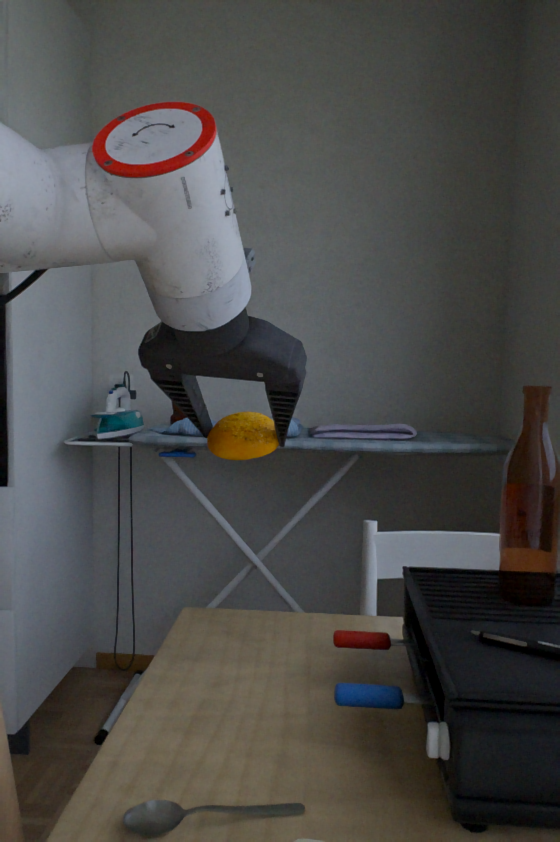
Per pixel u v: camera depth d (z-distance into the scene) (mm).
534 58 1852
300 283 2126
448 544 1144
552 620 638
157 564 2241
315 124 2081
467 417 2122
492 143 2046
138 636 2267
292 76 2074
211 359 546
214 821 487
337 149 2082
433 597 695
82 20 2108
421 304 2103
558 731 463
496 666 543
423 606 675
